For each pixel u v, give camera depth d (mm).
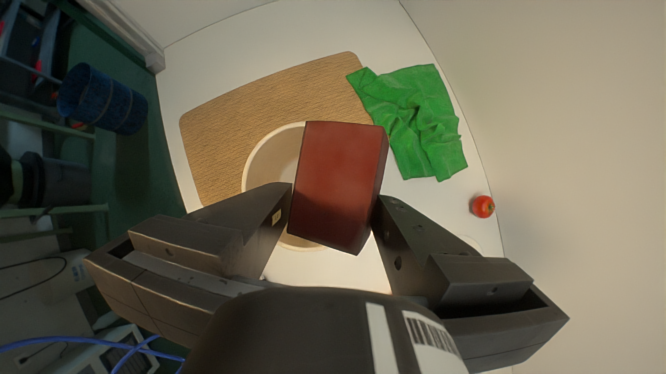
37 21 669
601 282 167
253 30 375
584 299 196
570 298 225
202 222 53
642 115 88
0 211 355
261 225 69
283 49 378
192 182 363
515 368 388
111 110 774
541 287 295
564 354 229
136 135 1035
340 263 377
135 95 928
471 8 247
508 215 362
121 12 218
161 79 361
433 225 83
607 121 130
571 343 215
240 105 369
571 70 152
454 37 318
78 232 984
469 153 398
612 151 134
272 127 372
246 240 57
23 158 589
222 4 331
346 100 381
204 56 368
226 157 366
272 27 378
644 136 92
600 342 156
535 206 286
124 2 211
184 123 361
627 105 101
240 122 368
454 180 394
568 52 145
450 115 393
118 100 794
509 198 348
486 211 351
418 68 391
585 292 195
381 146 92
